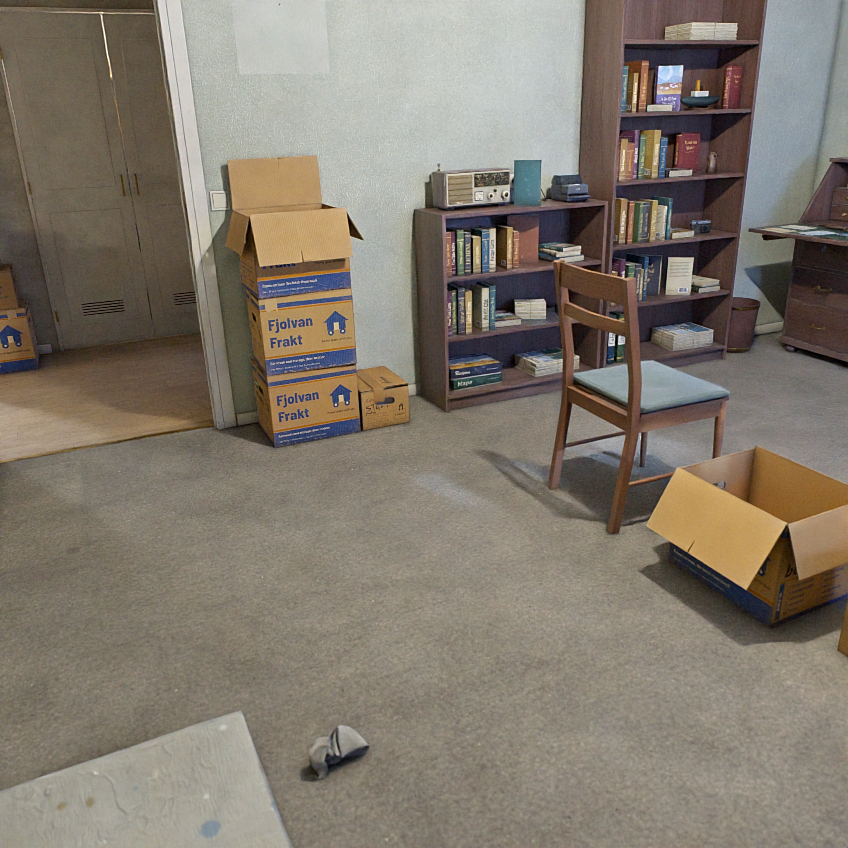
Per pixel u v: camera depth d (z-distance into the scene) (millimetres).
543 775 1702
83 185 4831
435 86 3590
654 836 1550
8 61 4472
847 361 4199
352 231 3373
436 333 3751
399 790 1677
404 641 2155
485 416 3751
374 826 1593
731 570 2107
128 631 2238
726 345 4447
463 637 2163
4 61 4464
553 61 3783
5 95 4528
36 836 1558
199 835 1575
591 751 1762
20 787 1637
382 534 2715
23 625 2282
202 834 1577
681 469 2358
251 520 2842
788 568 2097
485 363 3890
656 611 2247
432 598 2343
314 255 3184
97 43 4617
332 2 3294
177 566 2561
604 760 1736
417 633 2186
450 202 3581
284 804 1652
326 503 2949
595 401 2706
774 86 4365
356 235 3361
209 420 3821
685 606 2265
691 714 1860
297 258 3157
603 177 3849
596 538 2643
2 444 3613
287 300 3261
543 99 3828
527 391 3989
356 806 1641
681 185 4293
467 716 1877
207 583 2460
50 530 2819
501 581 2417
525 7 3638
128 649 2161
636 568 2461
